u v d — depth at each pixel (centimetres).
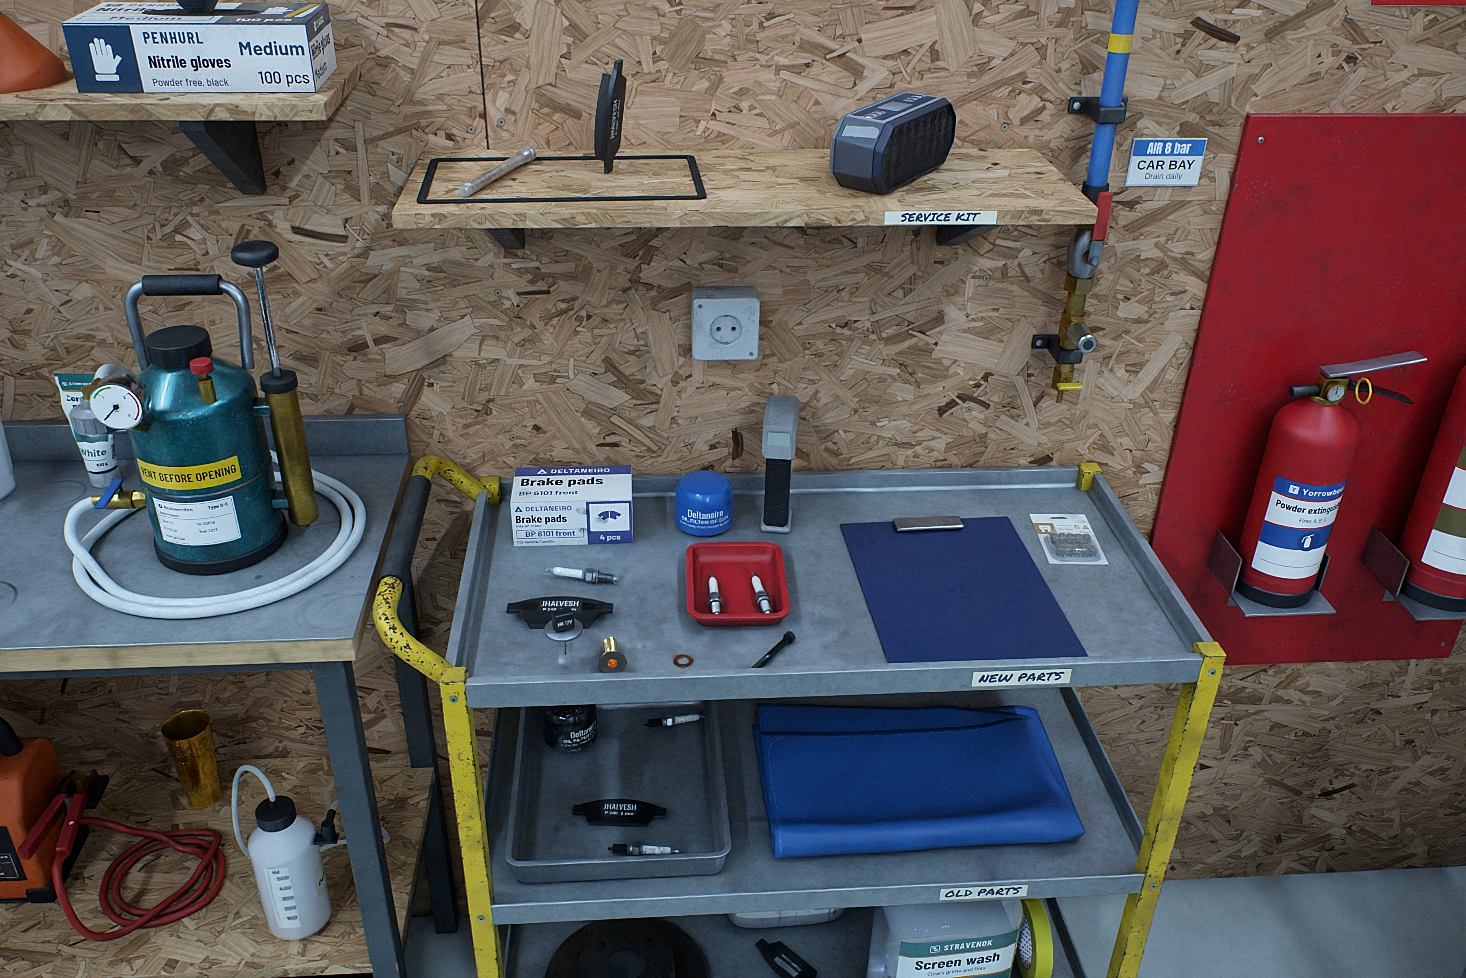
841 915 193.2
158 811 181.0
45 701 182.9
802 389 166.2
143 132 142.7
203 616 132.1
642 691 132.5
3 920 163.7
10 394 157.8
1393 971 206.2
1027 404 170.0
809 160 144.9
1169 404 171.8
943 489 172.3
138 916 164.5
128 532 146.6
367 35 139.2
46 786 165.1
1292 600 174.3
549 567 153.9
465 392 162.6
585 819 163.0
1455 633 195.8
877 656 139.7
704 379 164.3
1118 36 140.6
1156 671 136.7
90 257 149.6
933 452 172.8
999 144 151.1
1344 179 155.6
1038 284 161.0
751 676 132.6
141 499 140.8
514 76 142.7
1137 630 144.9
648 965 179.7
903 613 146.3
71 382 149.8
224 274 152.0
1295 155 153.5
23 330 153.7
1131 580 153.8
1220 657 136.2
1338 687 201.4
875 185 131.8
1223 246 159.0
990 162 145.6
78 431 134.6
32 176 144.3
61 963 158.1
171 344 130.3
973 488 172.6
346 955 160.0
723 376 164.3
